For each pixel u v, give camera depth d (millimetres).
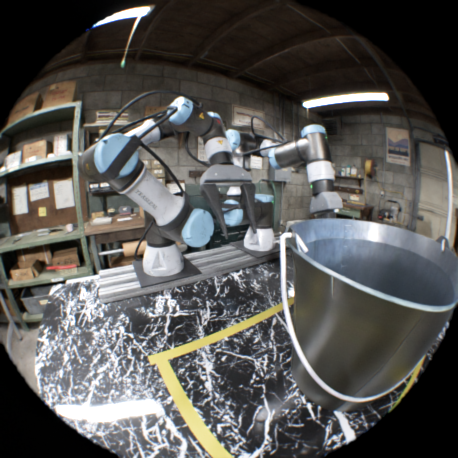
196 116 381
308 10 519
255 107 2286
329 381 170
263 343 346
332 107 2583
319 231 336
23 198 1180
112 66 1280
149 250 537
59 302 412
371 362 123
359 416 142
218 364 299
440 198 1507
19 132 919
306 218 3453
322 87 2107
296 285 225
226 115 2115
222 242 1897
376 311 111
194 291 532
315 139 387
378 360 117
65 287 488
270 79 2164
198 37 1248
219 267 617
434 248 207
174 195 415
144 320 402
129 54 1357
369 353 123
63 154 1068
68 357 254
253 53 1548
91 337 324
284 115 2531
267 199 701
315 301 178
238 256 737
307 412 190
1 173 715
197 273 561
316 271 161
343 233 345
